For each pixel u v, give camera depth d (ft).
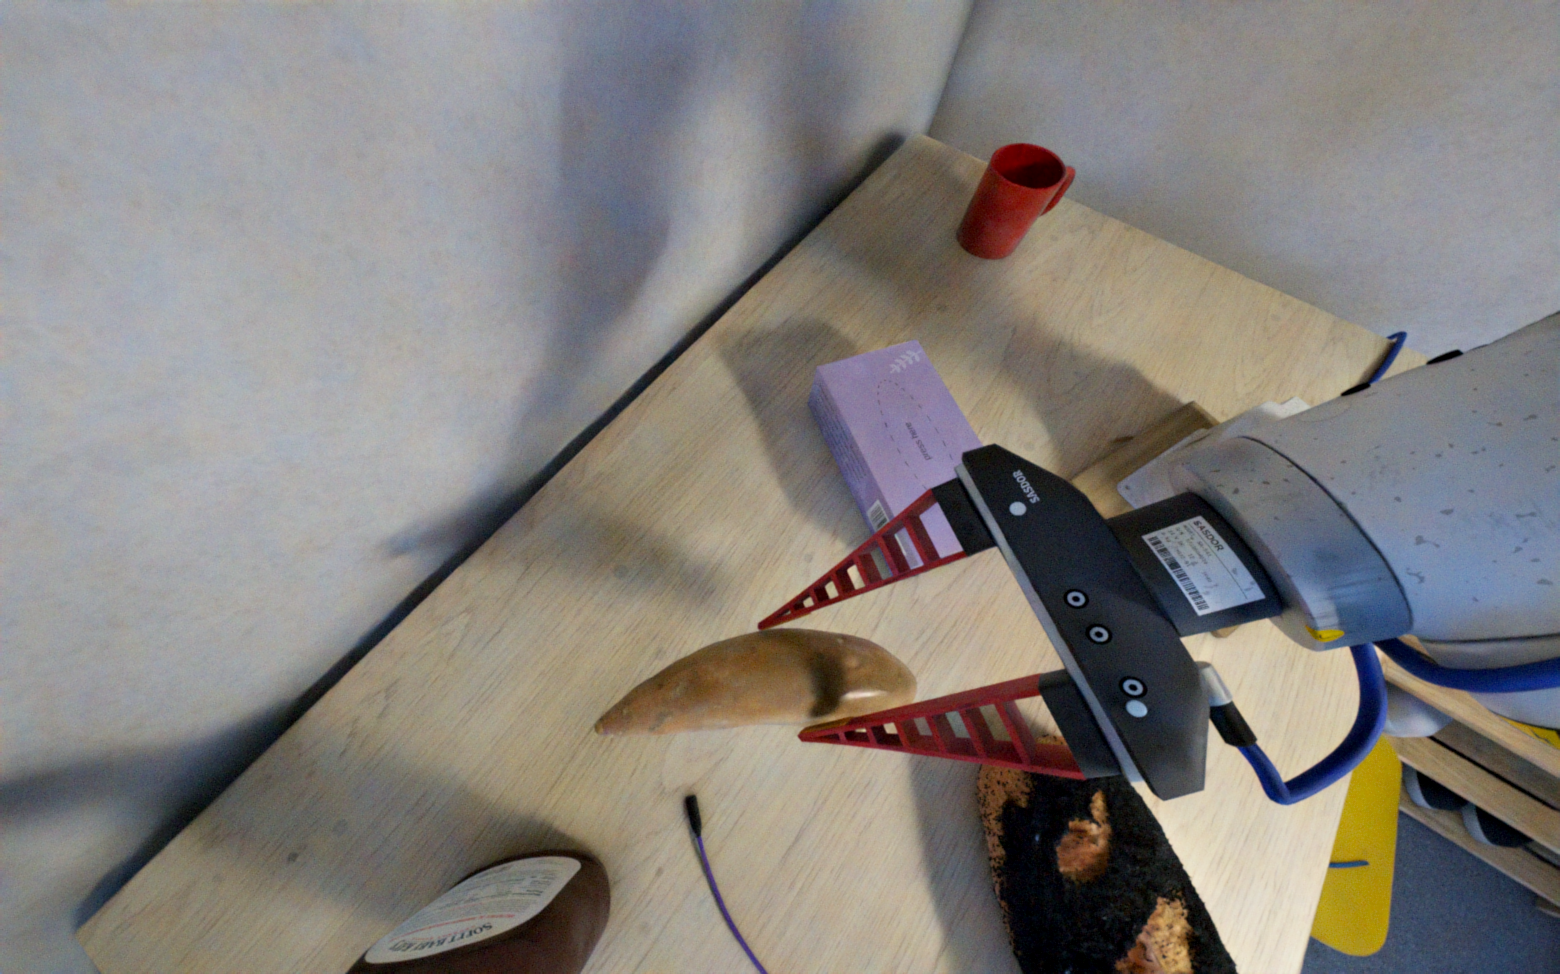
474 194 0.870
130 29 0.494
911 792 1.223
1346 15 1.553
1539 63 1.429
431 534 1.334
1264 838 1.204
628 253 1.283
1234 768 1.262
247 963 1.067
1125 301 1.858
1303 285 2.151
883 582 0.756
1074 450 1.606
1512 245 1.724
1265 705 1.322
